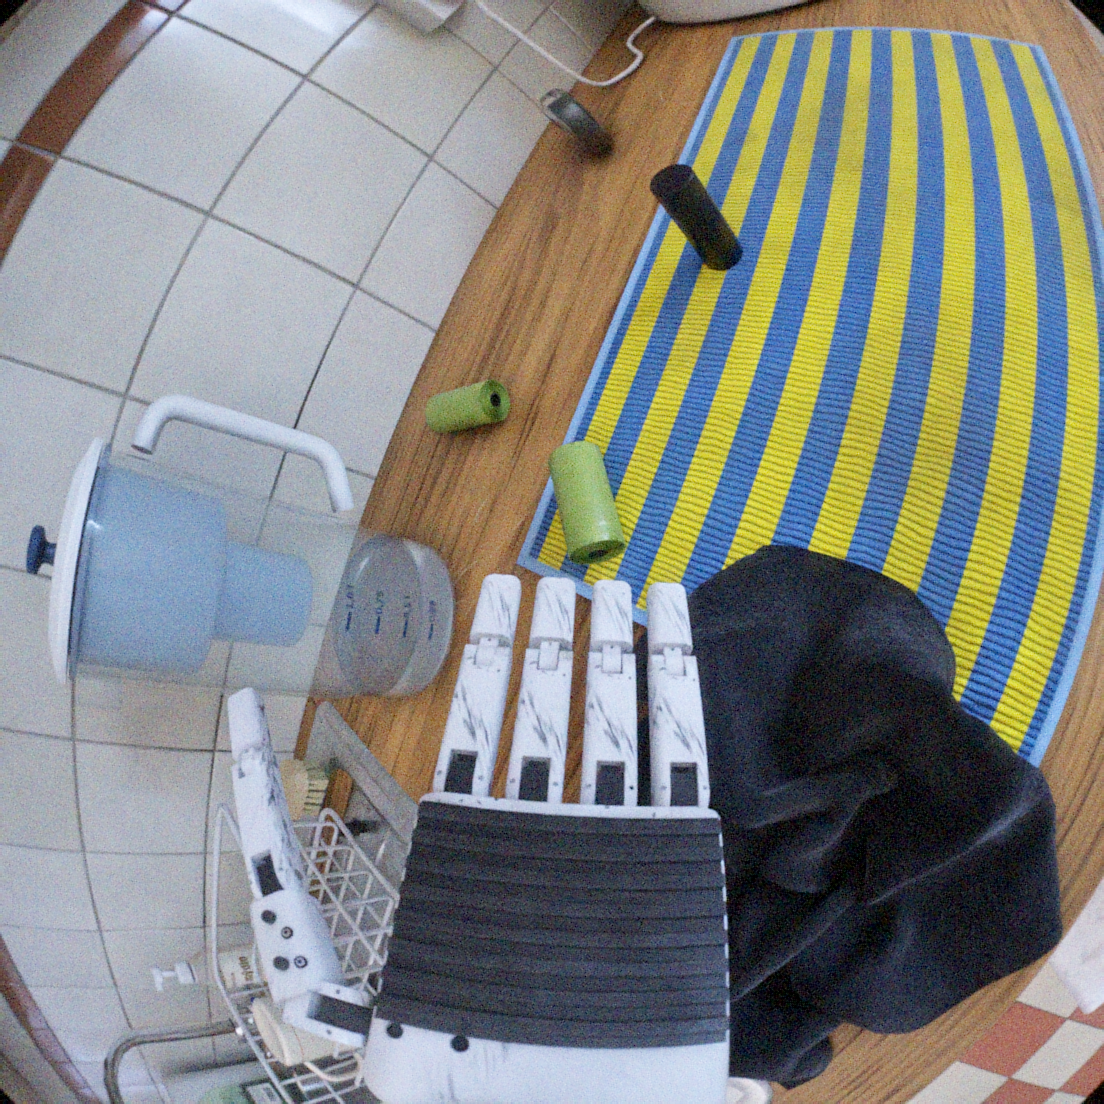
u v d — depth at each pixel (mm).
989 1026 98
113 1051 236
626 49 396
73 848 305
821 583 214
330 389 412
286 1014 76
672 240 304
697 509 263
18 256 173
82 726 311
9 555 239
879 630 177
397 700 390
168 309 286
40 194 163
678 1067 65
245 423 289
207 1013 455
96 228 213
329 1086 275
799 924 162
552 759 135
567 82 433
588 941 88
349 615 292
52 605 165
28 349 210
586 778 131
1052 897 102
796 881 171
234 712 160
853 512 212
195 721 401
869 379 213
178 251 271
